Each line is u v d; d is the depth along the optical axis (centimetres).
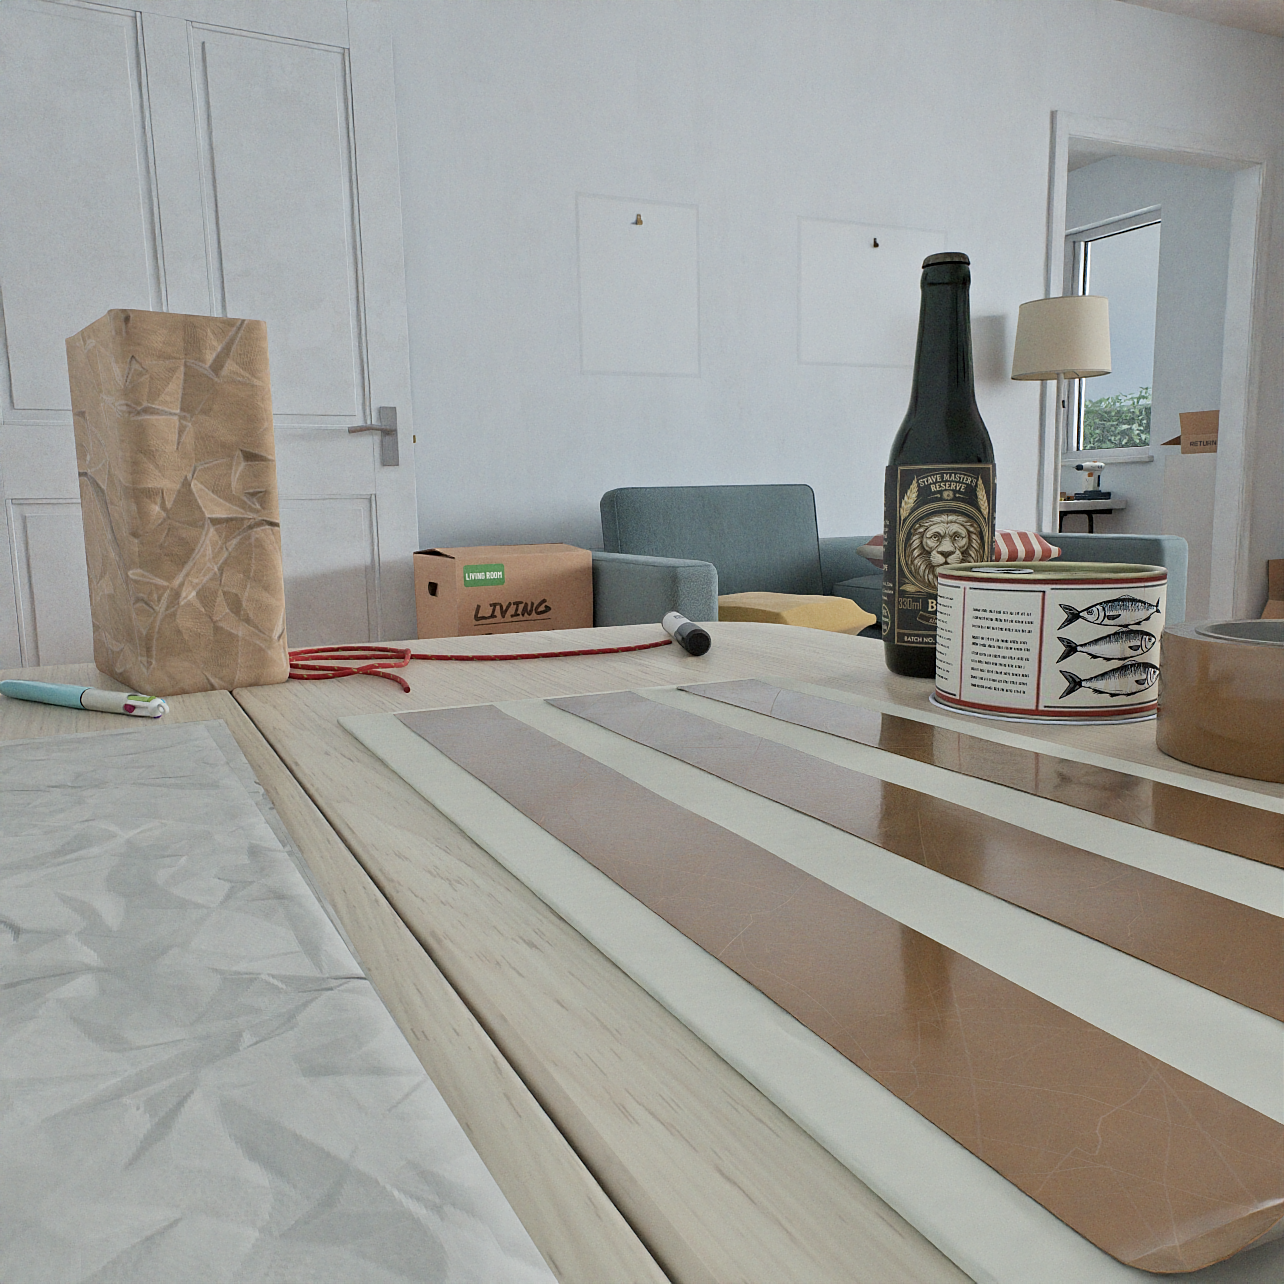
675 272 327.8
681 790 37.7
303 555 277.8
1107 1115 17.7
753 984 22.4
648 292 324.6
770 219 340.0
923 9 356.0
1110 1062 19.3
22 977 23.0
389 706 55.6
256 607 61.9
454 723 49.3
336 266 274.0
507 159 301.9
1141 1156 16.6
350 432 273.8
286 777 41.5
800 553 318.5
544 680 63.0
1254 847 30.9
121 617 62.4
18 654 251.6
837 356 356.4
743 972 23.0
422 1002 22.7
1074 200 595.7
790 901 27.1
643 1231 15.9
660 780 39.0
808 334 350.7
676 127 322.8
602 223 316.0
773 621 256.5
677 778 39.3
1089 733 47.3
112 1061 19.4
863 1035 20.3
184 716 53.9
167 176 254.9
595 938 25.2
